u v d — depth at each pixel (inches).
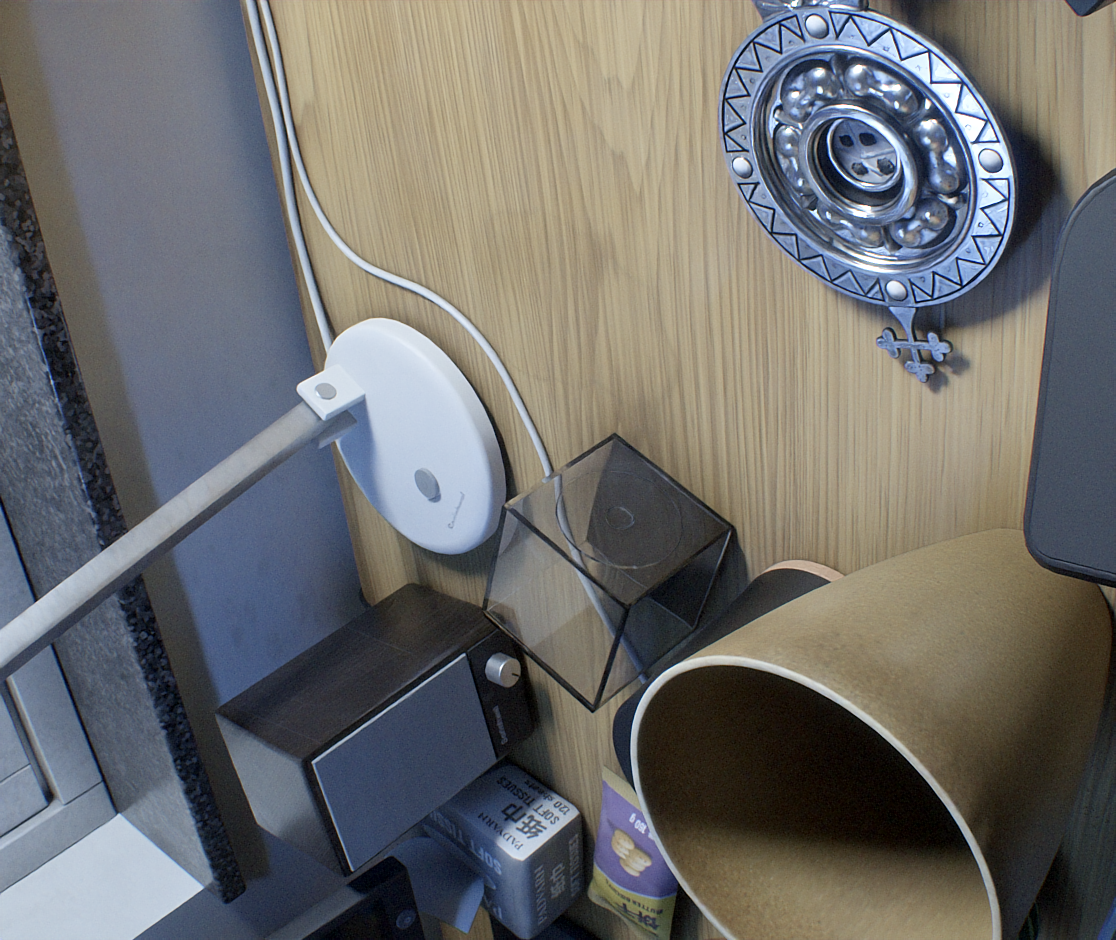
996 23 17.59
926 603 17.90
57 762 37.11
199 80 29.73
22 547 34.15
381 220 29.02
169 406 31.60
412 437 30.21
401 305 29.86
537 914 33.87
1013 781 16.31
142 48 28.49
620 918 35.02
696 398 24.78
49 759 36.89
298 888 39.11
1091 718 18.52
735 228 22.40
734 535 25.66
